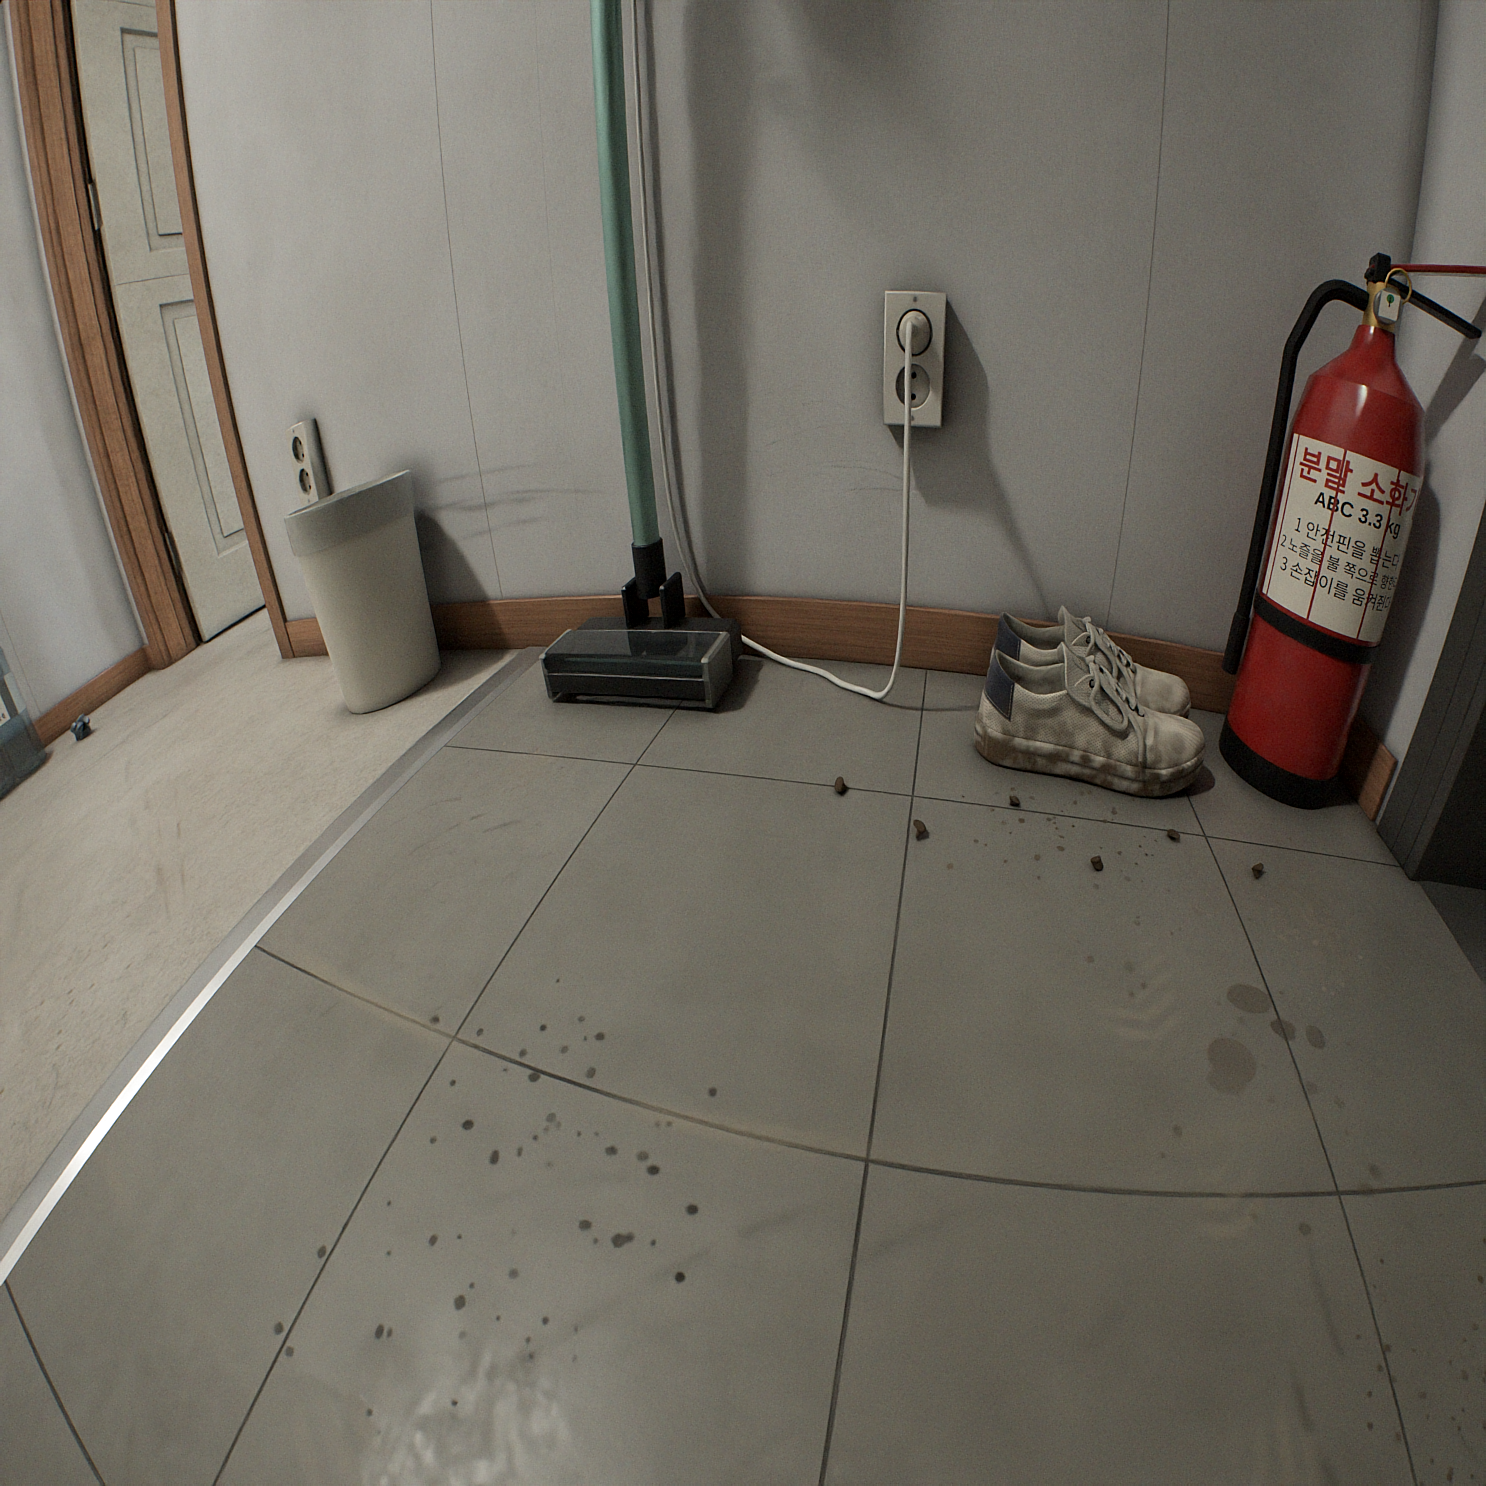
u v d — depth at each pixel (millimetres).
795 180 510
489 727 652
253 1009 335
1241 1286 238
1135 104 413
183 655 1098
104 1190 207
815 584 728
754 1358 231
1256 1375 207
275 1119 278
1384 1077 310
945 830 507
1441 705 413
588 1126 308
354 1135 282
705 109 479
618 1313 239
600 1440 200
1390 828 488
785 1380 225
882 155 486
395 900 432
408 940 401
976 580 689
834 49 438
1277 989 373
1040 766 568
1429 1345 193
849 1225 277
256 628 1170
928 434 620
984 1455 202
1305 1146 286
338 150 492
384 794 545
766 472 671
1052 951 407
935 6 403
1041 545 654
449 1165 280
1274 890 449
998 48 414
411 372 651
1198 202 443
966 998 379
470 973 382
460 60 447
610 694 703
